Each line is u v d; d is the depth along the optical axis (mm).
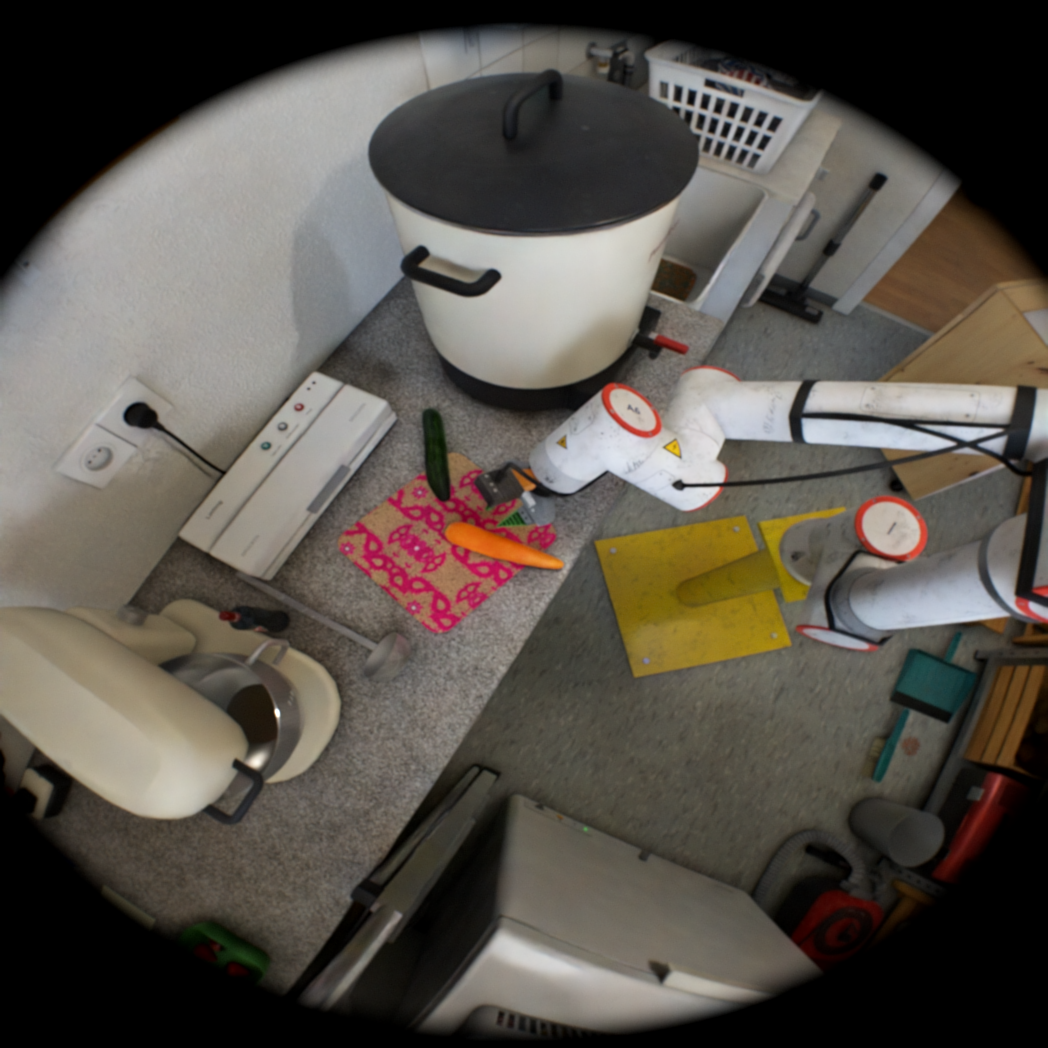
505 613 794
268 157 565
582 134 467
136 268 514
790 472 1796
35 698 428
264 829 702
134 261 506
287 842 697
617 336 715
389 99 657
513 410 893
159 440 692
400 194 475
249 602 800
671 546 1708
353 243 805
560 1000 652
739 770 1518
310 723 714
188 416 716
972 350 1225
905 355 1944
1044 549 343
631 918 911
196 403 716
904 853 1293
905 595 545
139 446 665
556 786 1511
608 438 524
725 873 1429
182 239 542
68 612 566
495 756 1537
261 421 869
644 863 1296
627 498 1771
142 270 522
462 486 850
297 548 825
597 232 482
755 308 2002
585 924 815
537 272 529
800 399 513
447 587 802
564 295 571
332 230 746
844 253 1741
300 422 808
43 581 624
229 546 750
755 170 1105
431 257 552
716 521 1732
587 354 717
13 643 442
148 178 450
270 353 794
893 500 735
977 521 1742
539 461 594
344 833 702
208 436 776
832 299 1967
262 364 792
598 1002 649
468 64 726
